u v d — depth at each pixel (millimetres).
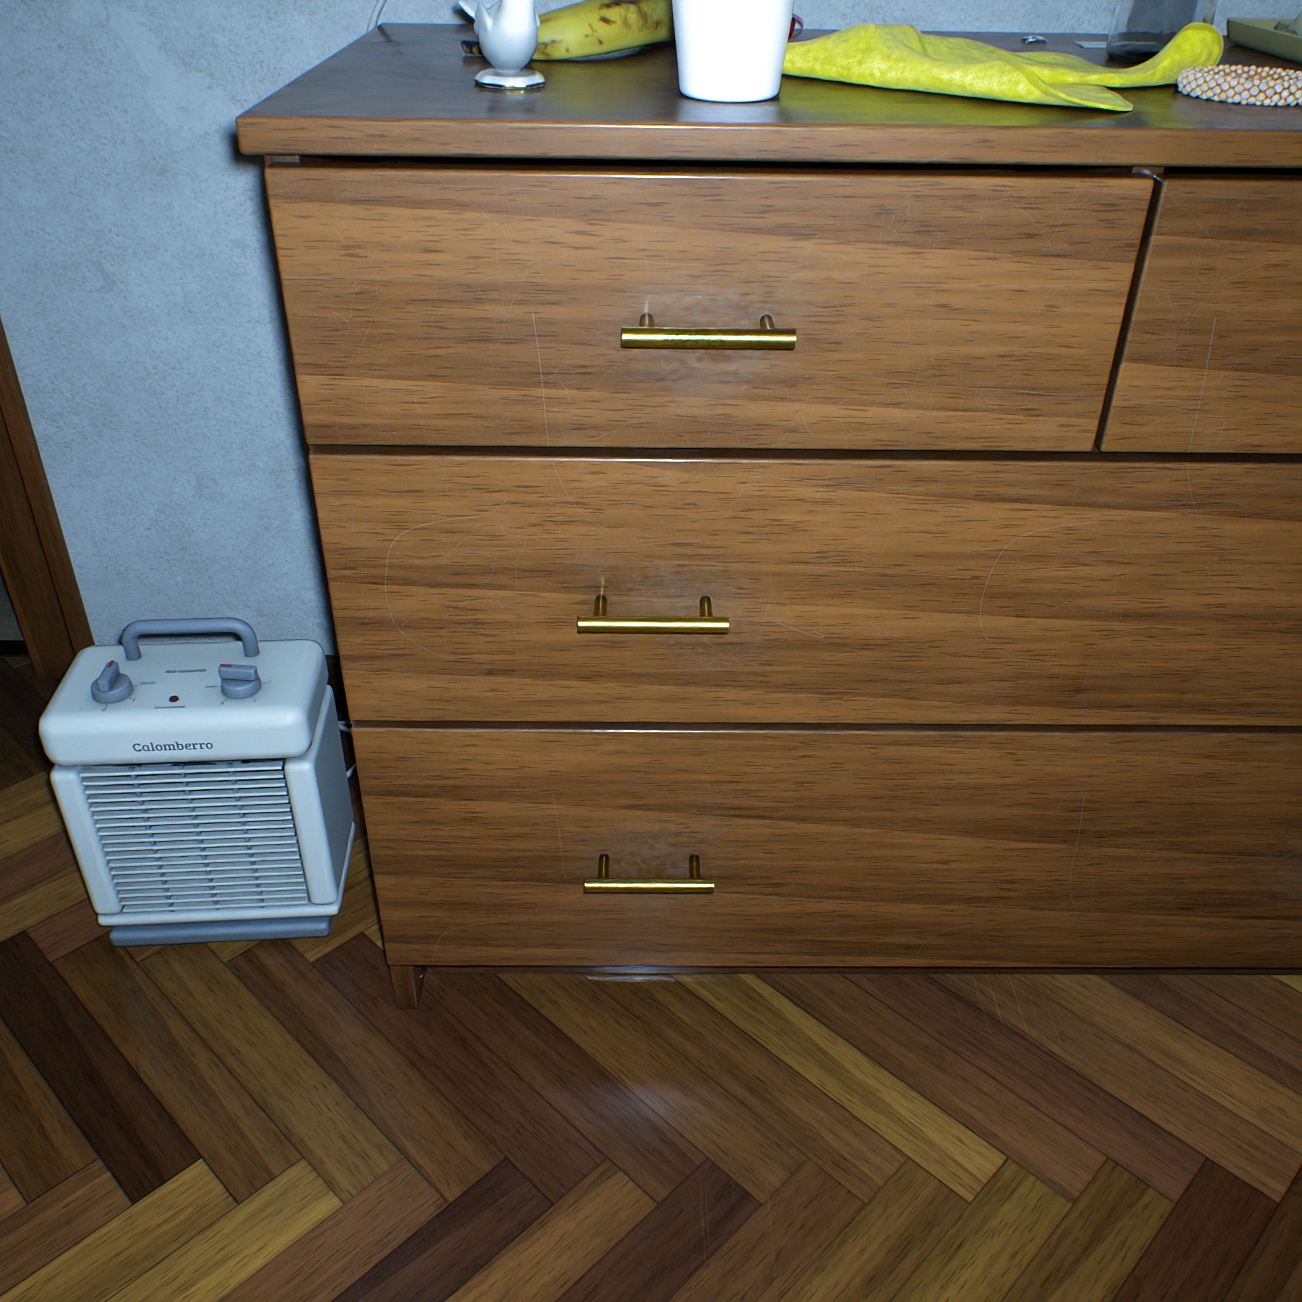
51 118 1062
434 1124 953
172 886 1071
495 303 690
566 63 822
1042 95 691
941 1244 876
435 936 971
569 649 820
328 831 1065
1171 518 770
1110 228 670
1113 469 750
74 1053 1004
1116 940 981
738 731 861
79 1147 932
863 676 835
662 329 666
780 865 932
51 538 1277
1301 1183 921
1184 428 736
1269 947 988
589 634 814
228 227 1115
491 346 703
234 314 1159
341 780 1133
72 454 1237
